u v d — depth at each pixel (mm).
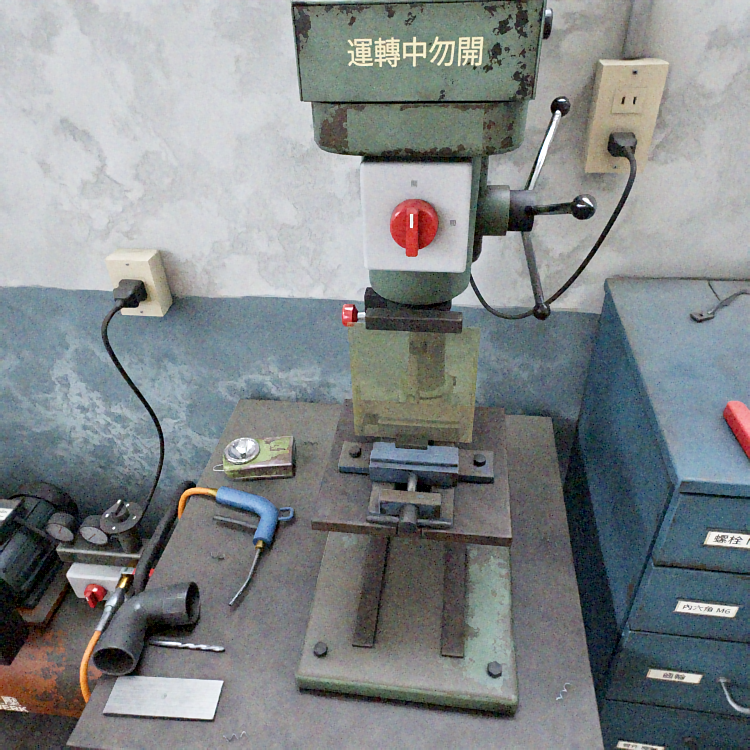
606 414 855
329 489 648
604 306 899
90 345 1105
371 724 648
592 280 903
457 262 468
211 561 821
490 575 754
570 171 816
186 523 875
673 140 778
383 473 626
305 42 385
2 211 967
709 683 755
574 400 1035
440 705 661
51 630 1135
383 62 385
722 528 599
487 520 608
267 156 858
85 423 1227
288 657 710
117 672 694
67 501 1207
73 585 1092
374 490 624
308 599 769
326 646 679
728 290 840
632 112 724
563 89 760
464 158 432
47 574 1168
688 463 580
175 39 786
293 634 732
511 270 910
